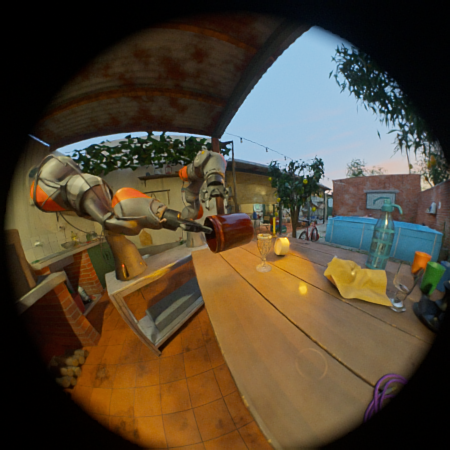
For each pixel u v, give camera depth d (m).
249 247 0.770
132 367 0.371
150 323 0.688
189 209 1.000
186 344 0.654
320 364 0.098
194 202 0.922
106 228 0.241
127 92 0.353
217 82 0.550
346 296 0.217
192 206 1.019
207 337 0.731
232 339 0.184
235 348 0.164
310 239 2.415
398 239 1.007
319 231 4.082
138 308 0.969
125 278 0.485
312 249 0.610
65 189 0.123
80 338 0.310
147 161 1.528
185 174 0.667
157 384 0.319
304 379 0.085
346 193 4.644
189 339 0.702
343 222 2.205
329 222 2.586
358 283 0.234
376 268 0.259
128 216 0.245
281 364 0.120
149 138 1.125
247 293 0.328
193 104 0.792
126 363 0.380
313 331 0.165
